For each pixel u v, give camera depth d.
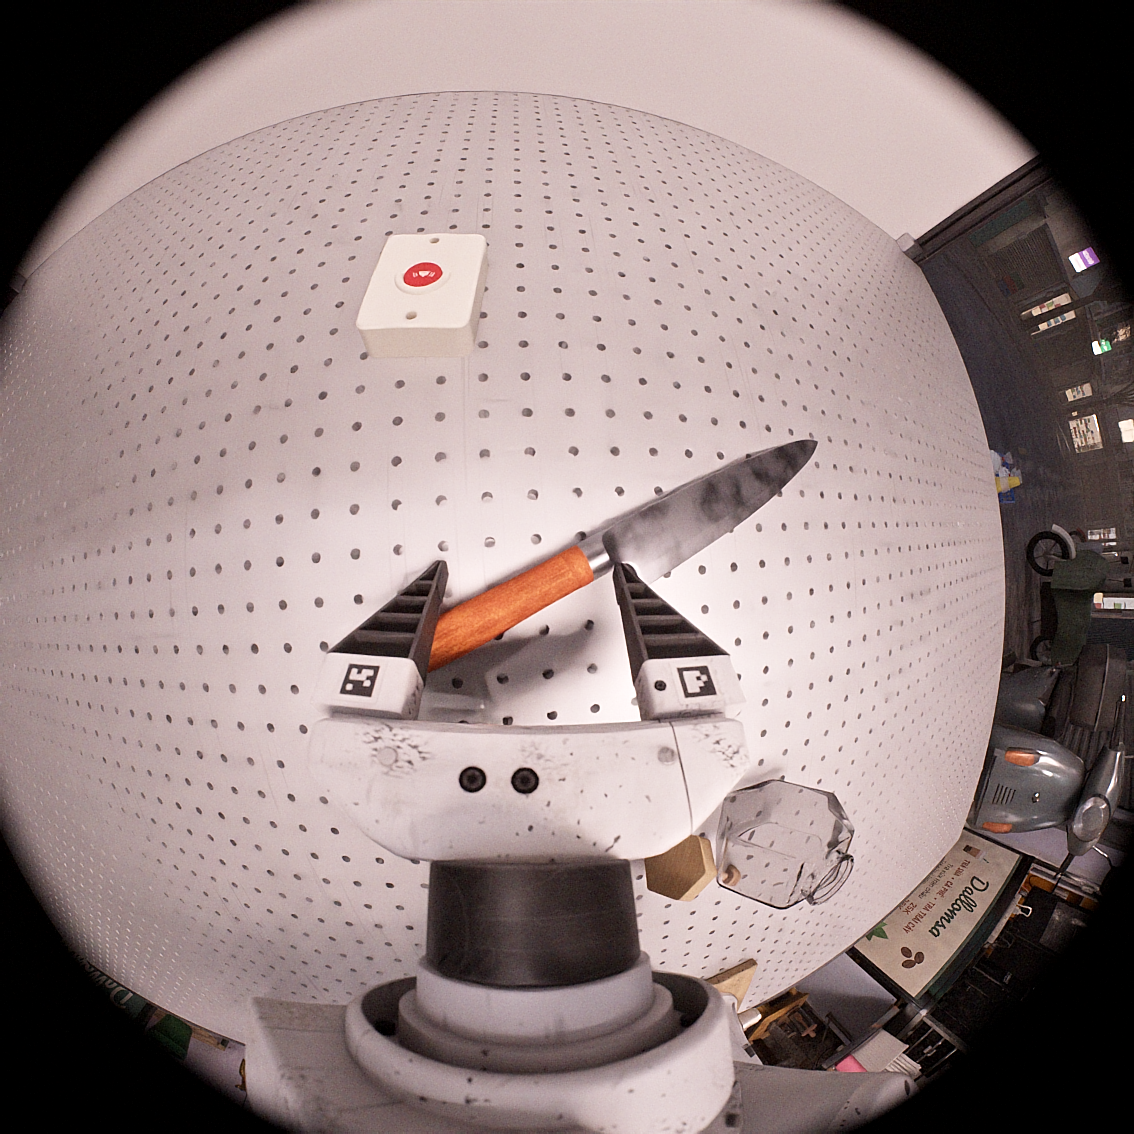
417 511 0.182
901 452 0.270
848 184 0.272
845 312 0.266
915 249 0.324
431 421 0.184
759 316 0.235
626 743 0.100
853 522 0.245
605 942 0.053
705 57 0.131
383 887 0.166
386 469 0.179
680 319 0.218
